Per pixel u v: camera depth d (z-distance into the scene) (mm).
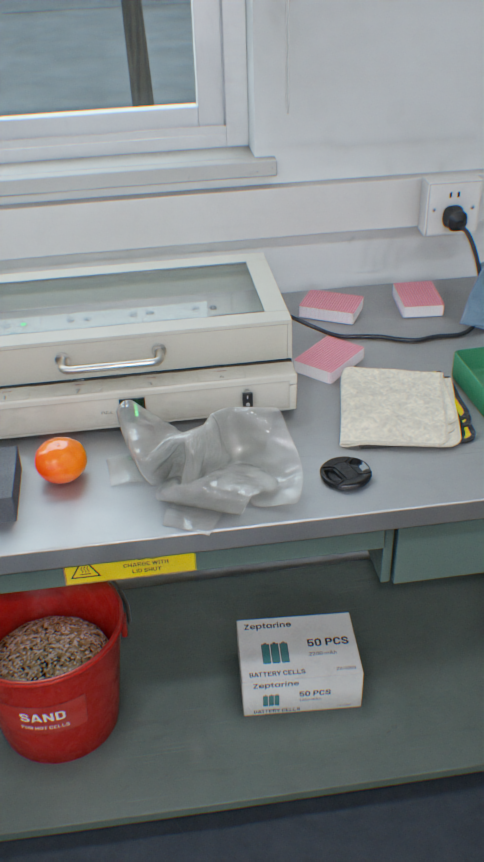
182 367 1130
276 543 1023
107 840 1498
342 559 1834
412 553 1059
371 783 1380
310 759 1414
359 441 1081
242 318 1120
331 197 1367
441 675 1547
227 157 1340
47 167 1326
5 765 1418
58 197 1331
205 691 1533
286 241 1424
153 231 1357
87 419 1109
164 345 1109
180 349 1115
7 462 1023
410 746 1428
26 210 1310
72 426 1112
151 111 1352
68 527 977
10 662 1404
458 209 1357
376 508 989
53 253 1353
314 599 1710
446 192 1351
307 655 1484
